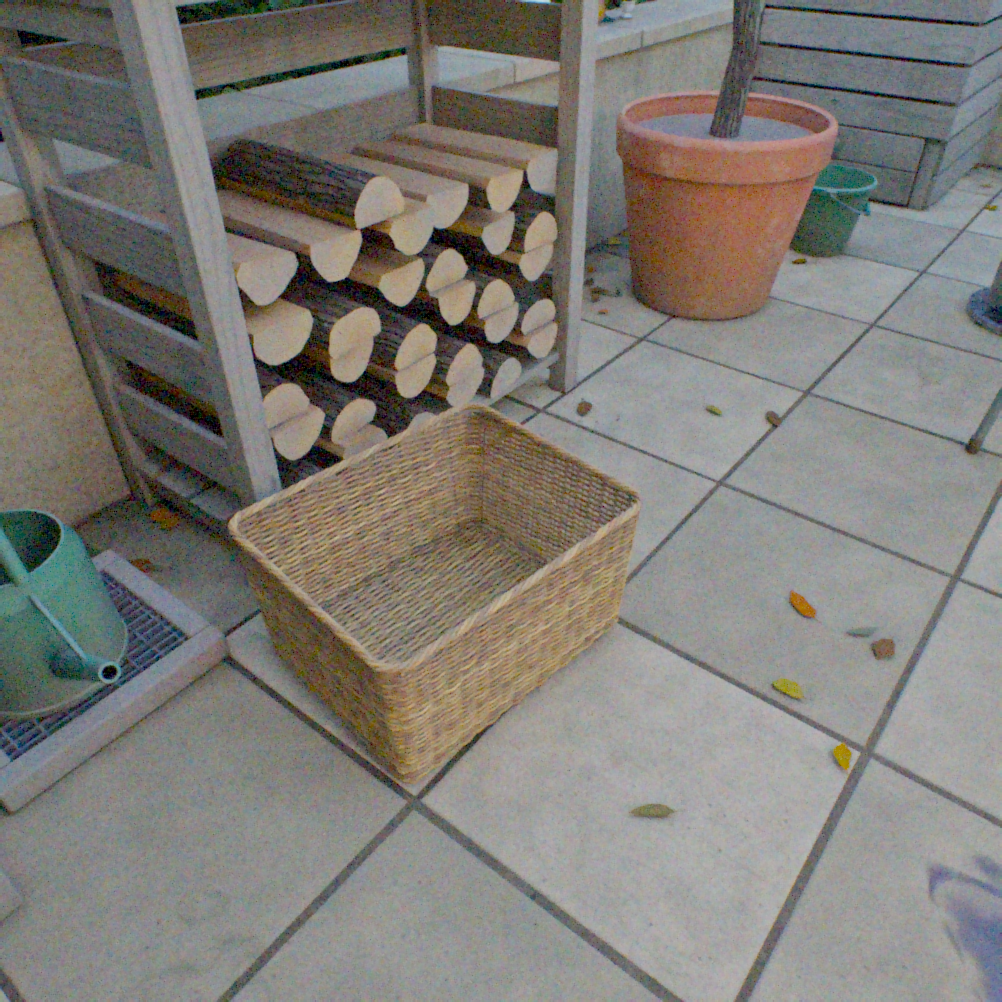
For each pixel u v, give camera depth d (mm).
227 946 856
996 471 1513
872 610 1234
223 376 1025
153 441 1301
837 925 869
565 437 1608
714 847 939
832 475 1504
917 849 935
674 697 1107
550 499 1217
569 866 921
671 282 1964
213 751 1044
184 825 964
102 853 937
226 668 1152
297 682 1130
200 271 937
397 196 1160
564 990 821
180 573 1305
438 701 933
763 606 1241
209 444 1175
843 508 1427
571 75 1367
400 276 1237
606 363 1847
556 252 1569
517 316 1562
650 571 1302
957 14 2308
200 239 921
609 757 1033
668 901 890
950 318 2013
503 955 848
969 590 1265
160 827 962
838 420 1653
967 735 1056
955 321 2000
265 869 921
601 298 2116
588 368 1828
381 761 1031
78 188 1155
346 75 1686
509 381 1581
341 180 1132
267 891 901
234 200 1231
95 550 1351
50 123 1003
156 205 1256
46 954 850
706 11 2372
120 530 1390
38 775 980
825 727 1069
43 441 1302
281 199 1200
